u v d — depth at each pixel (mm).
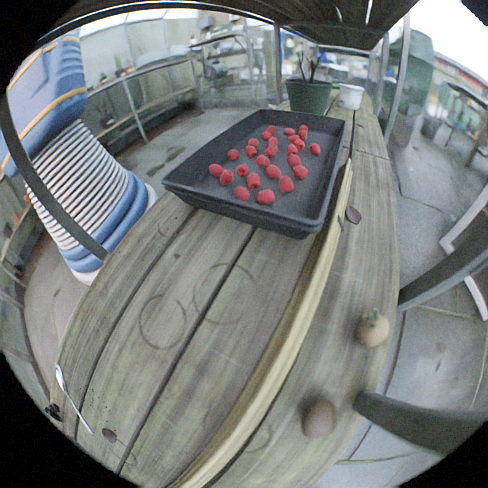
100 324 155
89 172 371
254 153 335
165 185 252
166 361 140
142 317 171
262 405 104
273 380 116
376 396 90
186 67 2087
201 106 1942
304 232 199
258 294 193
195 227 259
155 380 122
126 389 104
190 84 2372
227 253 228
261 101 1731
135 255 230
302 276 195
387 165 348
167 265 219
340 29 456
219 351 152
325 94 463
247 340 160
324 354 145
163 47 1481
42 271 539
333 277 199
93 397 73
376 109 598
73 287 512
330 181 214
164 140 1424
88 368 104
